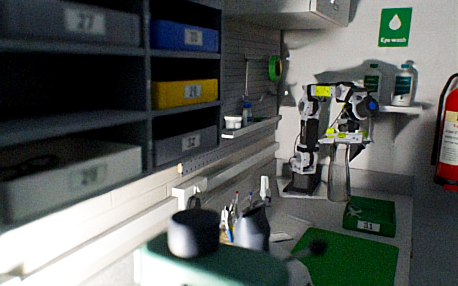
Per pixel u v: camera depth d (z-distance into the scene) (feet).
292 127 6.313
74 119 1.855
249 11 4.092
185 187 3.733
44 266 2.440
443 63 5.238
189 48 2.506
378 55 5.567
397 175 5.679
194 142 2.694
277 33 5.970
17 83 2.163
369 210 5.021
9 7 1.398
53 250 2.537
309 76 6.047
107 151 2.286
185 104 2.559
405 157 5.647
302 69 6.076
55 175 1.669
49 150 2.269
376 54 5.576
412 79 5.234
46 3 1.533
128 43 1.989
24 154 2.131
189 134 2.625
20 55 2.161
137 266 1.836
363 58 5.660
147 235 3.454
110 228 2.990
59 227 2.559
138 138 2.258
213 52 2.847
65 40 1.649
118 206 3.057
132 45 2.038
